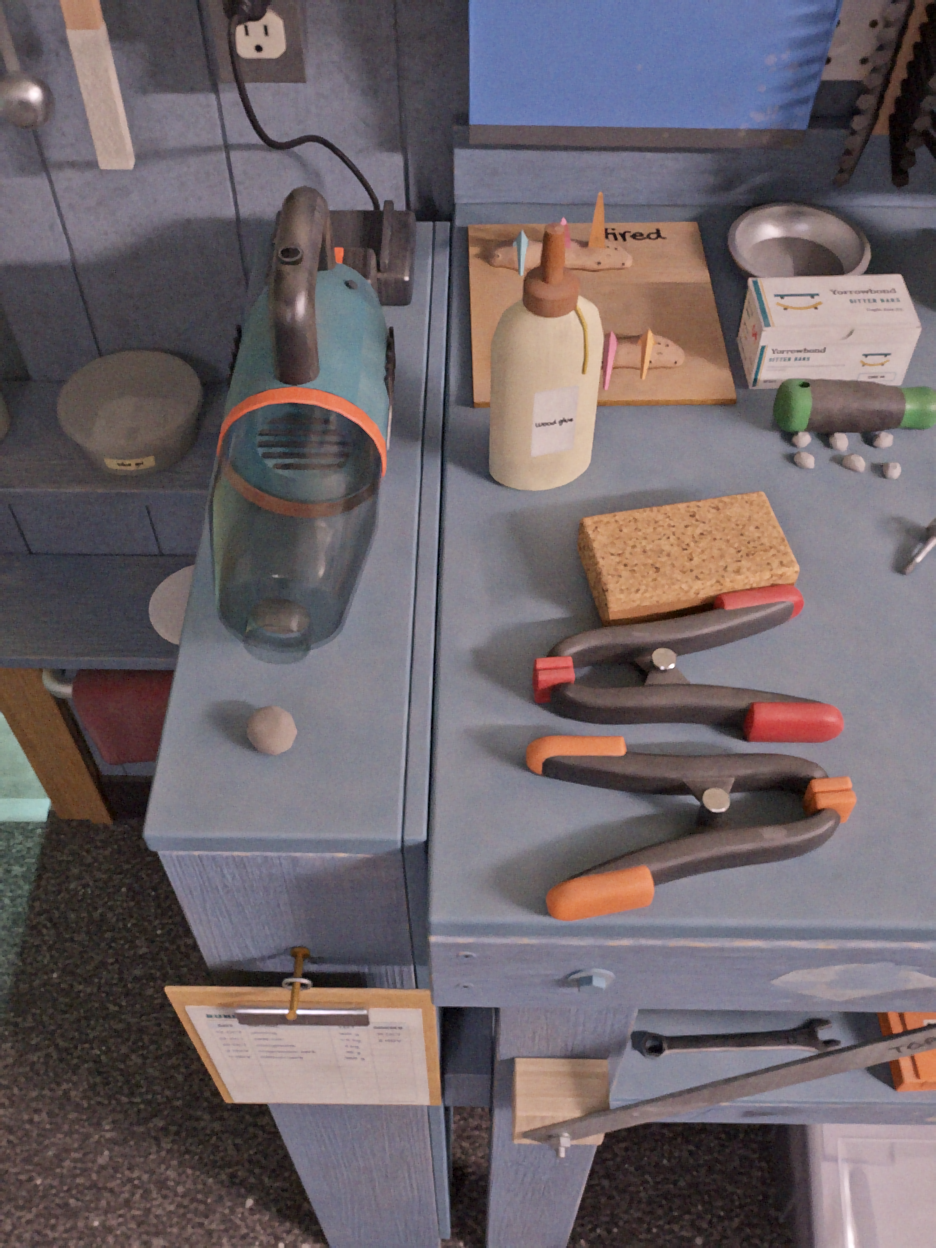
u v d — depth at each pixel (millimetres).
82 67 812
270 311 646
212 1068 829
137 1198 1433
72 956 1611
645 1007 661
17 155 929
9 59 828
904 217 921
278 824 612
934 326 844
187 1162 1457
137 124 908
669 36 781
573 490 750
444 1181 1149
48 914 1646
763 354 783
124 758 1462
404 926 691
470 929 588
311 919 685
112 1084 1512
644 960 610
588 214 922
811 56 791
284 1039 775
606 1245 1404
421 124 905
